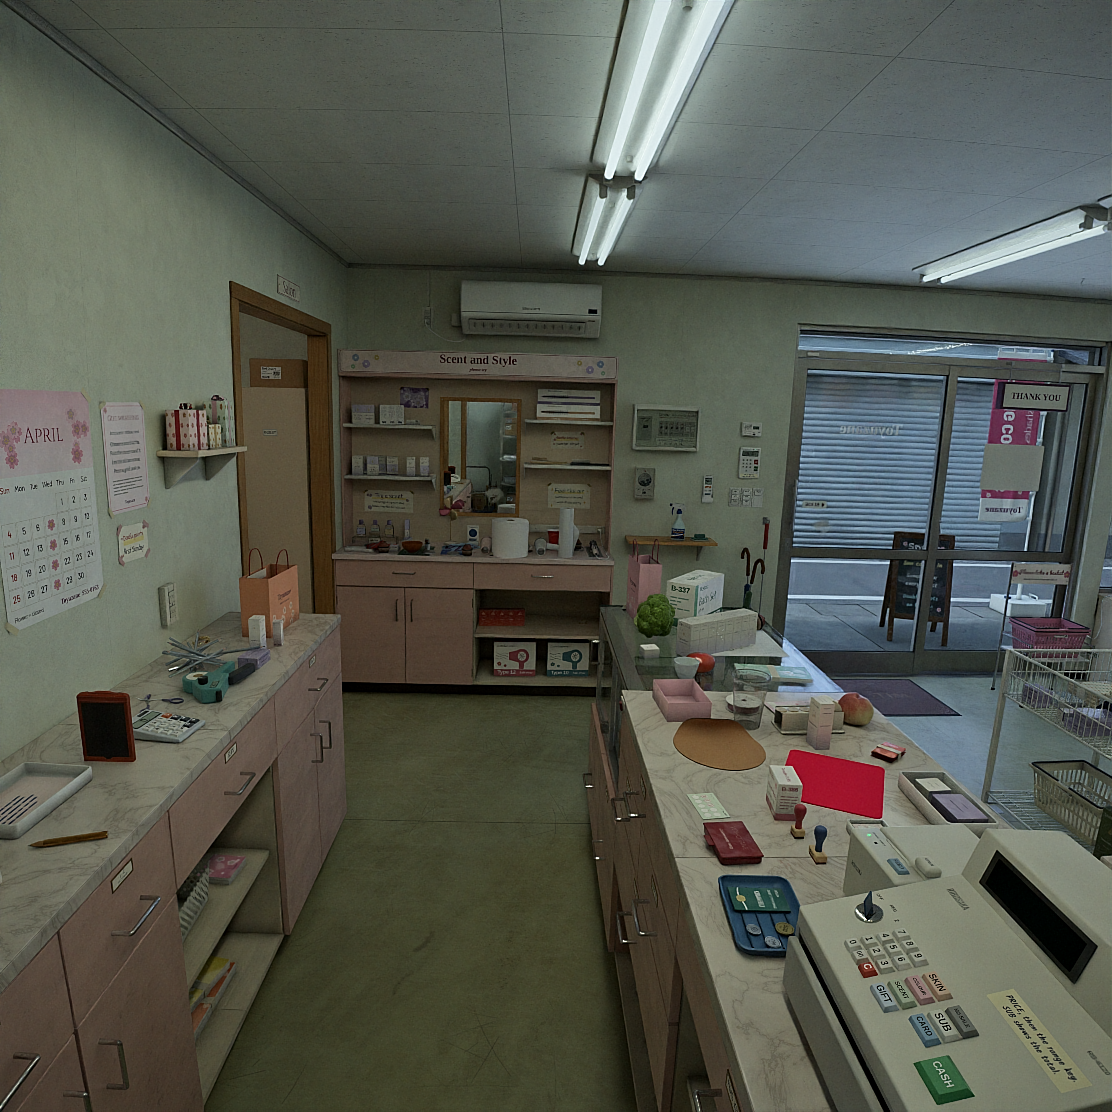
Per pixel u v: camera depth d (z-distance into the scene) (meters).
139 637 2.021
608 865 2.153
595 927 2.322
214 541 2.506
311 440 3.885
